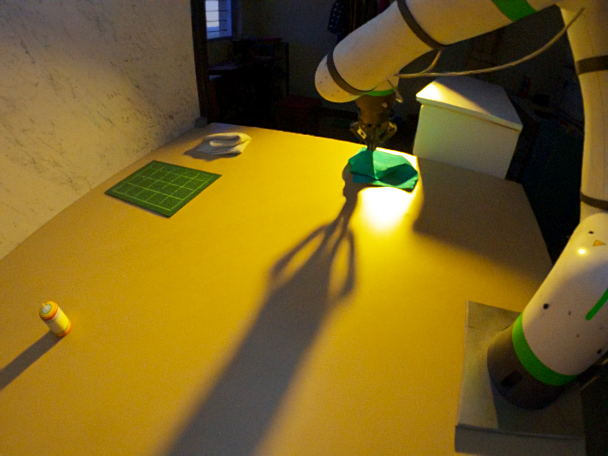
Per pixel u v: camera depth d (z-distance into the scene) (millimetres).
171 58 933
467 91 1105
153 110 940
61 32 518
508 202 775
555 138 1342
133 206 714
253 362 405
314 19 2923
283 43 3054
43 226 631
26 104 503
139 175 843
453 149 961
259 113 3606
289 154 963
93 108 709
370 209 724
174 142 1055
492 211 734
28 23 422
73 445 255
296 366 403
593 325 214
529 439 277
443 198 776
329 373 395
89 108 696
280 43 2998
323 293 516
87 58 628
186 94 1071
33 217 601
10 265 504
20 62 446
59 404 297
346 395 367
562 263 274
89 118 707
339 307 492
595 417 739
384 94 627
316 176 848
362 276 549
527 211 741
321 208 722
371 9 2424
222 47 2692
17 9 378
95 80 682
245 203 732
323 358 415
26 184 563
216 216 687
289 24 3049
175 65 964
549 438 270
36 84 511
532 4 211
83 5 540
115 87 759
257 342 433
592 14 226
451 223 686
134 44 762
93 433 279
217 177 830
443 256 593
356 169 843
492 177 898
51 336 388
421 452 294
